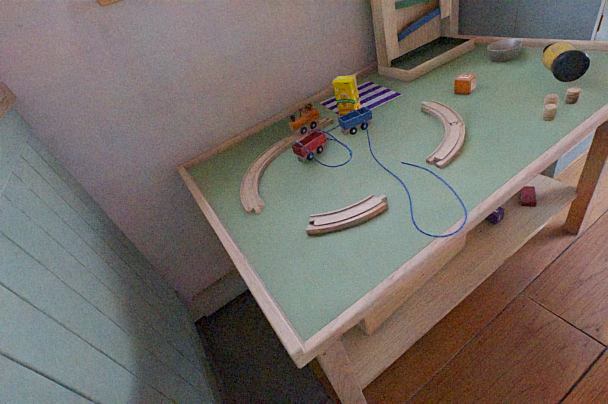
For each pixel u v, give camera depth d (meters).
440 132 0.734
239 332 1.129
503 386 0.812
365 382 0.745
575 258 1.015
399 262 0.497
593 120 0.629
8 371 0.301
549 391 0.782
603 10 0.931
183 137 0.905
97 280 0.580
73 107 0.743
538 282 0.987
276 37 0.924
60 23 0.673
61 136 0.754
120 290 0.652
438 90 0.891
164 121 0.860
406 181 0.636
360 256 0.525
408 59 1.102
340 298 0.476
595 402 0.748
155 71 0.800
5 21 0.632
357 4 1.015
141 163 0.874
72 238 0.585
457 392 0.827
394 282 0.474
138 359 0.550
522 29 1.100
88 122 0.770
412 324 0.819
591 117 0.637
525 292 0.975
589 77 0.745
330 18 0.988
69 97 0.731
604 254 1.001
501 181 0.569
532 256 1.057
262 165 0.805
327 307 0.470
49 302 0.414
